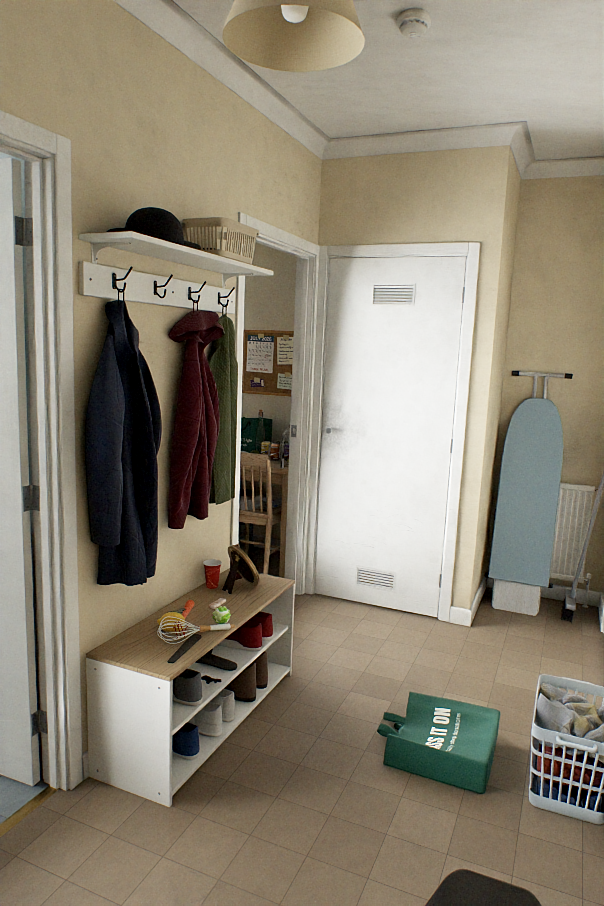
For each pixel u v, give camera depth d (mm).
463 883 607
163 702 2014
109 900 1707
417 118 3065
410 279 3431
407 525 3628
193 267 2496
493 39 2253
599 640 3428
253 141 2821
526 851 1937
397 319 3489
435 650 3245
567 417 3833
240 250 2447
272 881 1793
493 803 2144
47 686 2070
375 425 3622
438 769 2238
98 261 2008
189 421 2395
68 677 2057
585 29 2150
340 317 3616
